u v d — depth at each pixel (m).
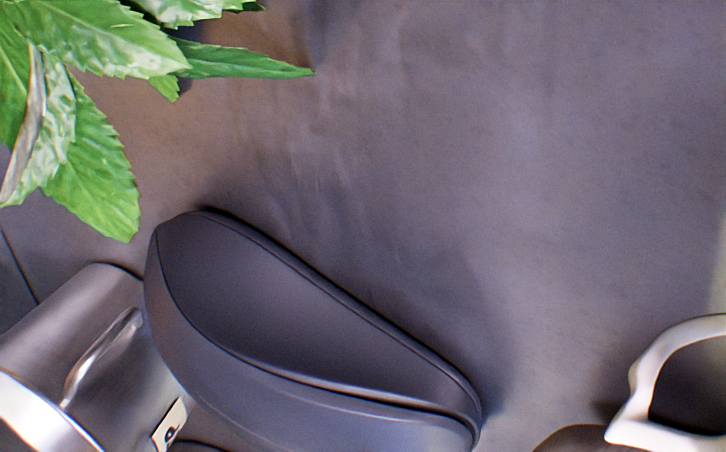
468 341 0.290
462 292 0.277
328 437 0.289
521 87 0.225
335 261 0.298
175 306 0.293
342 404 0.282
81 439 0.383
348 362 0.290
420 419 0.285
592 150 0.225
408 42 0.233
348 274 0.299
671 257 0.232
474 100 0.234
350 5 0.236
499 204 0.250
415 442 0.288
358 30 0.239
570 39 0.211
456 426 0.289
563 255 0.249
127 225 0.255
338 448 0.292
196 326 0.290
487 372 0.294
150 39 0.214
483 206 0.253
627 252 0.238
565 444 0.266
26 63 0.229
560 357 0.274
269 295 0.296
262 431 0.294
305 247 0.302
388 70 0.242
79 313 0.354
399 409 0.284
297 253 0.306
